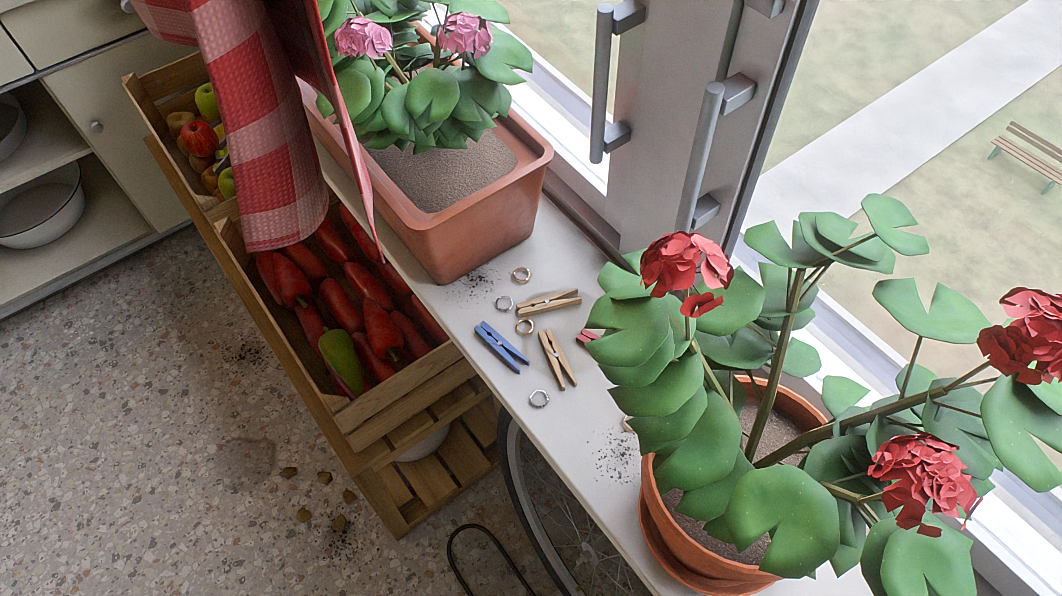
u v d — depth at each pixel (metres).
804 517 0.404
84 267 2.024
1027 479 0.351
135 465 1.773
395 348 1.258
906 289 0.430
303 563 1.626
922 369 0.444
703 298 0.356
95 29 1.604
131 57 1.693
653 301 0.408
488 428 1.721
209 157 1.619
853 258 0.444
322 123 0.781
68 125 1.870
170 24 0.424
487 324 0.781
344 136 0.264
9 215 2.121
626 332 0.408
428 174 0.758
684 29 0.536
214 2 0.216
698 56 0.539
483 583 1.589
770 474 0.412
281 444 1.791
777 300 0.478
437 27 0.716
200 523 1.686
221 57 0.229
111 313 2.033
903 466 0.324
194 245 2.163
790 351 0.520
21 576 1.632
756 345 0.496
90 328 2.006
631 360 0.394
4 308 1.952
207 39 0.220
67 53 1.602
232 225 1.382
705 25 0.515
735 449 0.440
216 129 1.674
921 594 0.351
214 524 1.684
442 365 1.251
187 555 1.645
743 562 0.526
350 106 0.618
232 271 1.527
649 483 0.538
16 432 1.834
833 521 0.395
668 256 0.356
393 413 1.261
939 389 0.393
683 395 0.419
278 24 0.379
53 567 1.640
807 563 0.396
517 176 0.726
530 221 0.826
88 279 2.104
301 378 1.376
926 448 0.325
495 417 1.737
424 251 0.748
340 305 1.337
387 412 1.245
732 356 0.488
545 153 0.743
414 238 0.746
